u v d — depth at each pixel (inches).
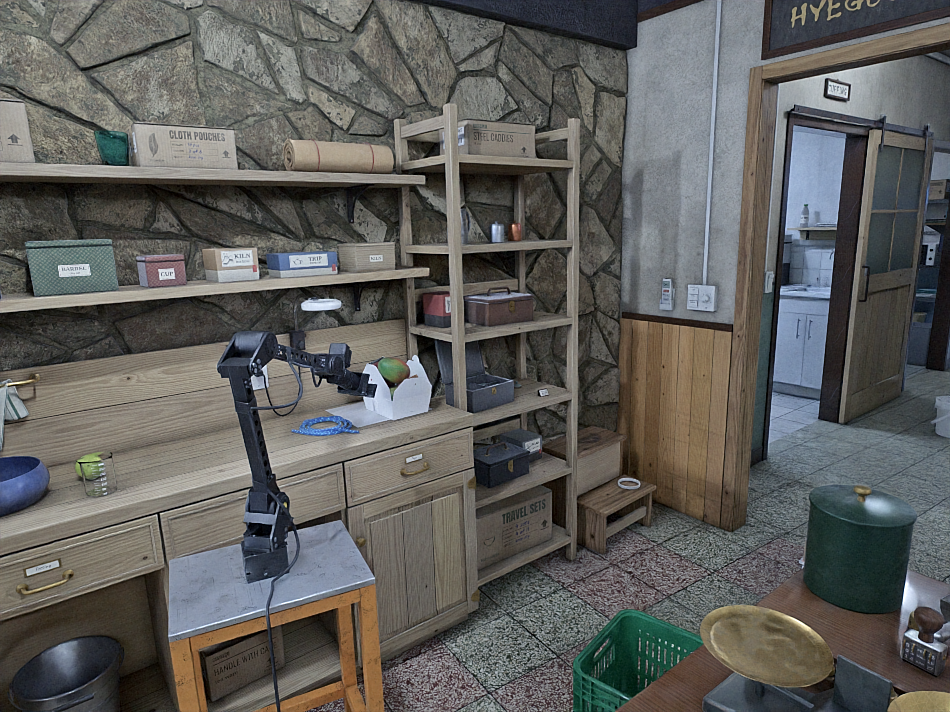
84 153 68.14
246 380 52.47
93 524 57.96
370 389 75.26
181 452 73.21
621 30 114.31
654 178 119.14
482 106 100.26
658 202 119.26
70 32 66.00
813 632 29.74
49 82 65.26
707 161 109.82
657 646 74.01
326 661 80.23
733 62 103.35
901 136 169.06
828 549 38.22
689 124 111.51
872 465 146.63
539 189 110.34
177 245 75.27
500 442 106.16
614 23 112.90
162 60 71.33
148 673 78.99
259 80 78.29
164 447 75.10
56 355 69.40
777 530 117.52
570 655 85.19
